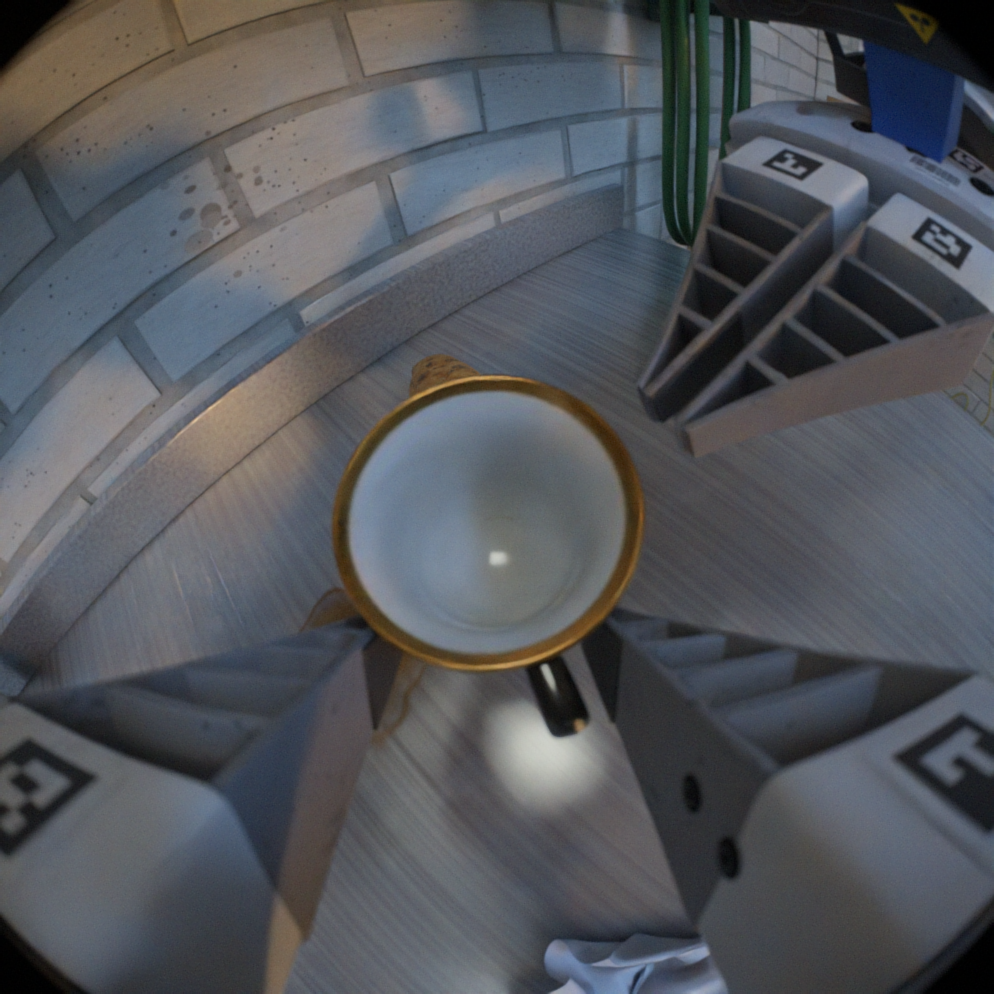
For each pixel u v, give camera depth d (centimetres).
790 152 7.2
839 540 21.2
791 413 7.3
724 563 21.9
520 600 11.5
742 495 24.0
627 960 9.7
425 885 14.8
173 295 22.1
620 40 28.0
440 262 33.8
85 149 11.0
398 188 28.6
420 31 19.0
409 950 12.6
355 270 31.6
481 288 38.8
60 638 24.0
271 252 25.5
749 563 21.6
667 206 45.3
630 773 16.9
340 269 30.3
